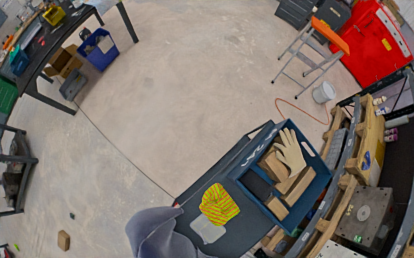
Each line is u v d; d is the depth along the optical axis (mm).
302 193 753
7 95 1266
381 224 385
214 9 1882
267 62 1727
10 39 795
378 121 919
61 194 1379
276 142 760
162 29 1782
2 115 1300
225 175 809
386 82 709
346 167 962
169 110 1587
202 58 1704
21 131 1365
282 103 1637
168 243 539
